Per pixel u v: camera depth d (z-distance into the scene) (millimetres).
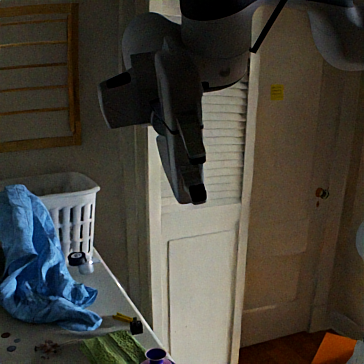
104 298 1231
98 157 1636
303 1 488
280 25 1809
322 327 2894
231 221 1858
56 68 1396
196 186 481
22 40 1285
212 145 1656
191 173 501
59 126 1506
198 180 499
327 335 1163
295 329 2812
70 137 1530
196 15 467
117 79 474
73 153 1581
